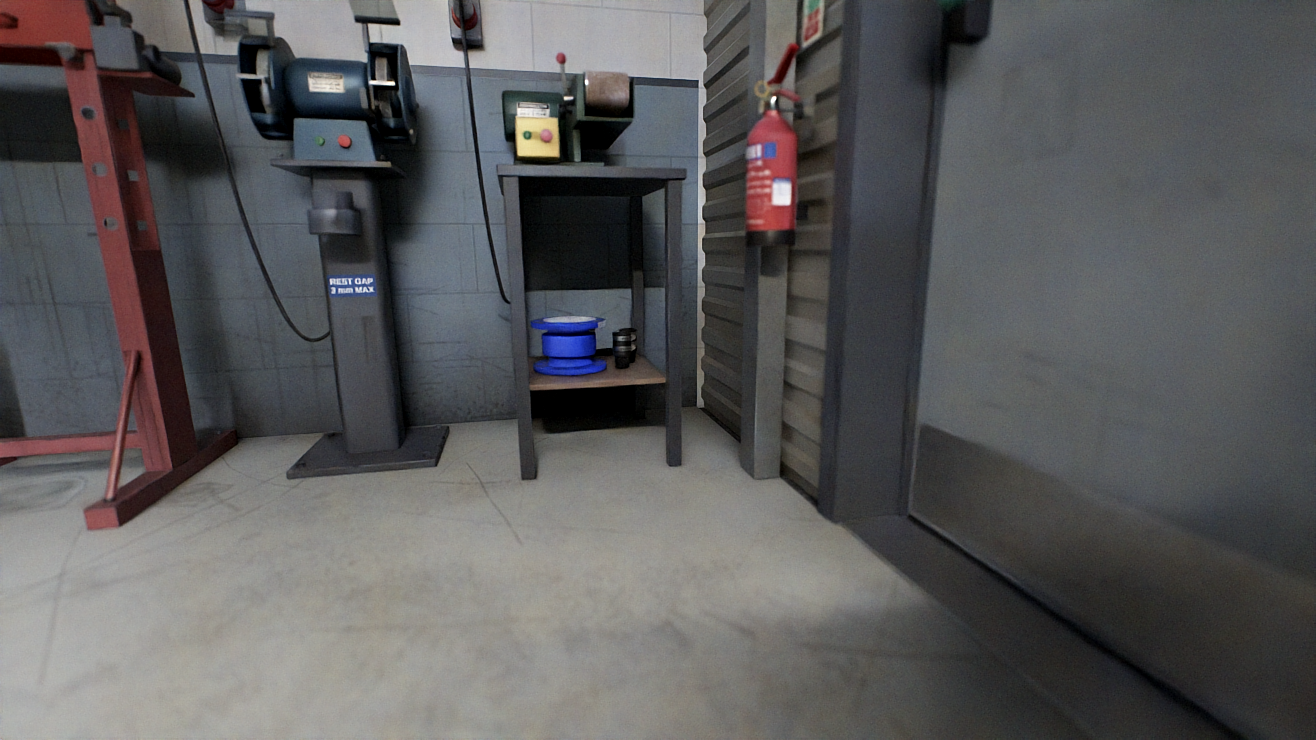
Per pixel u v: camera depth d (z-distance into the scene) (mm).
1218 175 707
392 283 1948
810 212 1381
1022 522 1016
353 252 1603
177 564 1158
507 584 1077
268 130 1509
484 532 1277
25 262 1717
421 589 1064
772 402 1513
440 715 775
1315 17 615
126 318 1437
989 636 914
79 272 1751
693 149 2076
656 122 2030
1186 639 771
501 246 2000
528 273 2037
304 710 786
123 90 1442
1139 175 796
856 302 1199
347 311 1630
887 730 744
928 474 1248
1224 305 709
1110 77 826
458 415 2083
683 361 2228
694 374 2249
